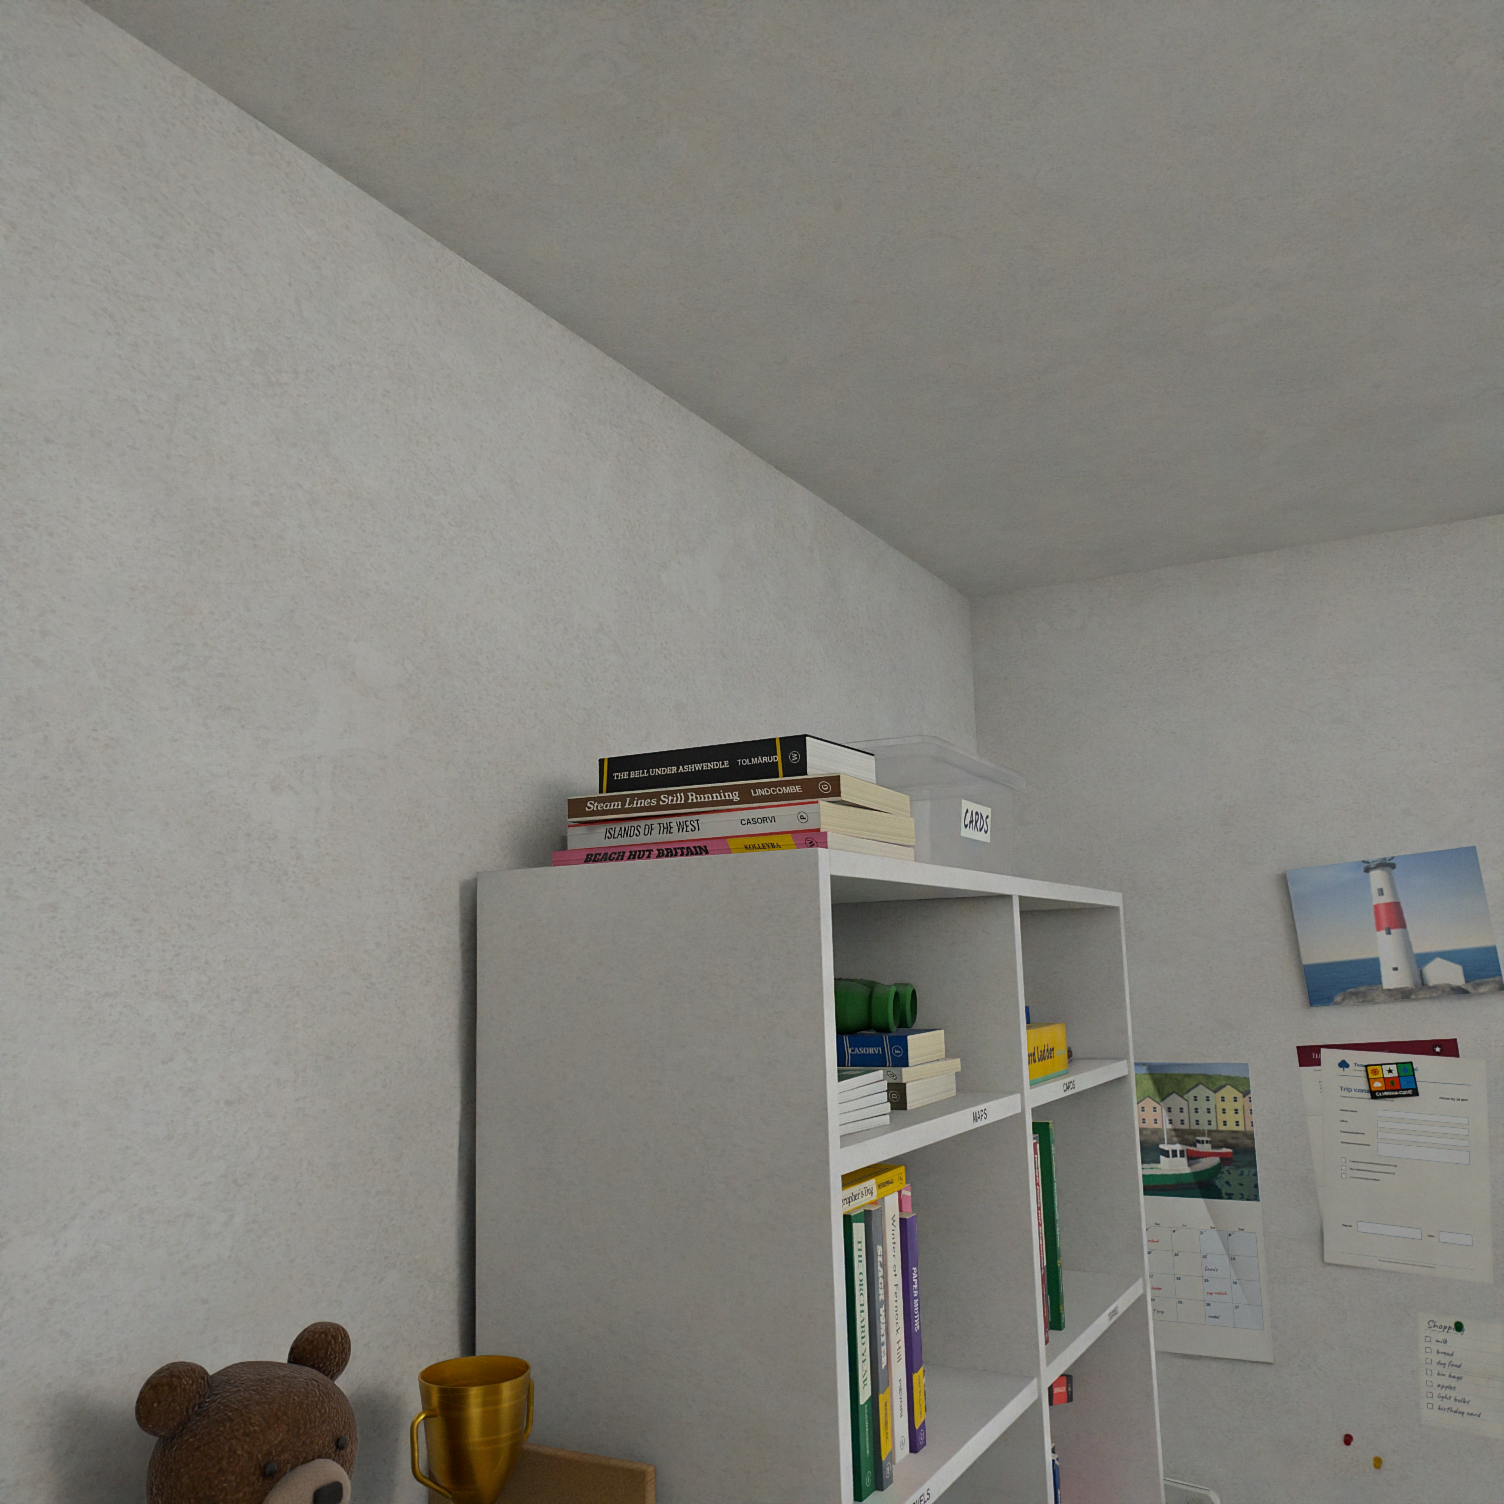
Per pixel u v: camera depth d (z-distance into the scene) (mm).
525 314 1251
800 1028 932
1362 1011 1955
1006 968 1317
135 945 824
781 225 1139
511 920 1061
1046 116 1001
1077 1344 1377
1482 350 1414
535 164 1043
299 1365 792
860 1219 1016
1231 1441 1966
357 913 989
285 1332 895
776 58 929
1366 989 1940
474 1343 1053
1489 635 1938
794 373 1424
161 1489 717
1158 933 2104
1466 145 1052
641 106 977
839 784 1022
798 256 1189
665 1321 953
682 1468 933
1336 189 1108
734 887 970
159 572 867
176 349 896
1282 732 2054
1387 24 912
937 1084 1238
